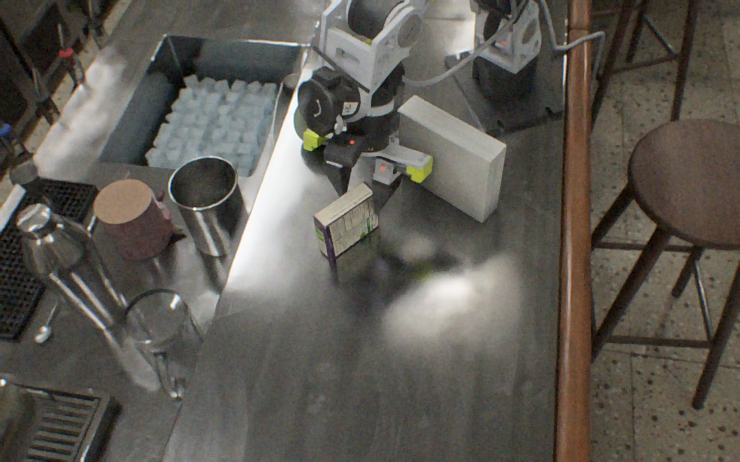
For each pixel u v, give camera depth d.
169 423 0.929
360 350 0.815
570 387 0.771
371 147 0.807
